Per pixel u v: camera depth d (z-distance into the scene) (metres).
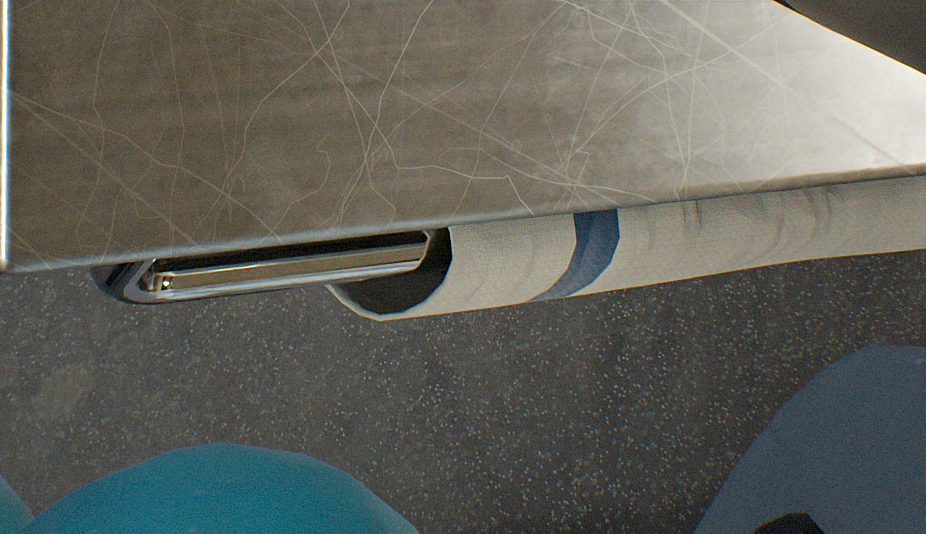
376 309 0.457
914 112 0.379
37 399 1.338
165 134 0.327
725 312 1.519
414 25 0.339
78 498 0.100
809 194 0.461
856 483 0.070
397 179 0.344
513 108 0.349
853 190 0.465
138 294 0.408
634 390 1.505
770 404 1.552
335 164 0.339
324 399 1.414
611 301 1.481
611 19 0.352
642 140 0.359
